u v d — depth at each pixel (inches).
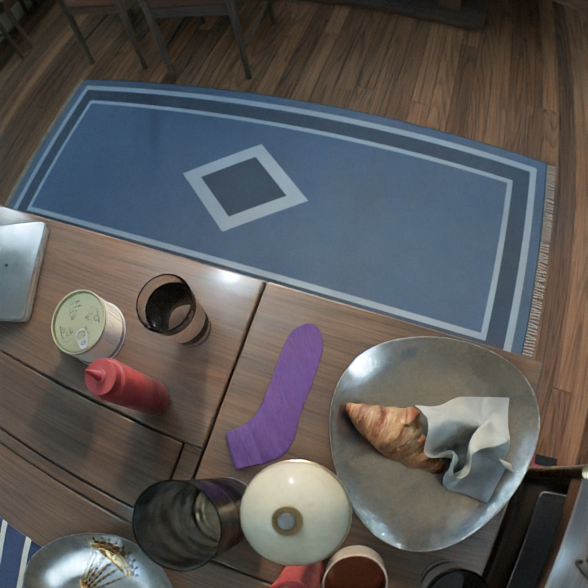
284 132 74.87
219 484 21.28
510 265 62.48
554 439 53.96
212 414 26.79
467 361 25.34
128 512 25.36
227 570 23.60
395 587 22.08
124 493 25.79
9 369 29.57
